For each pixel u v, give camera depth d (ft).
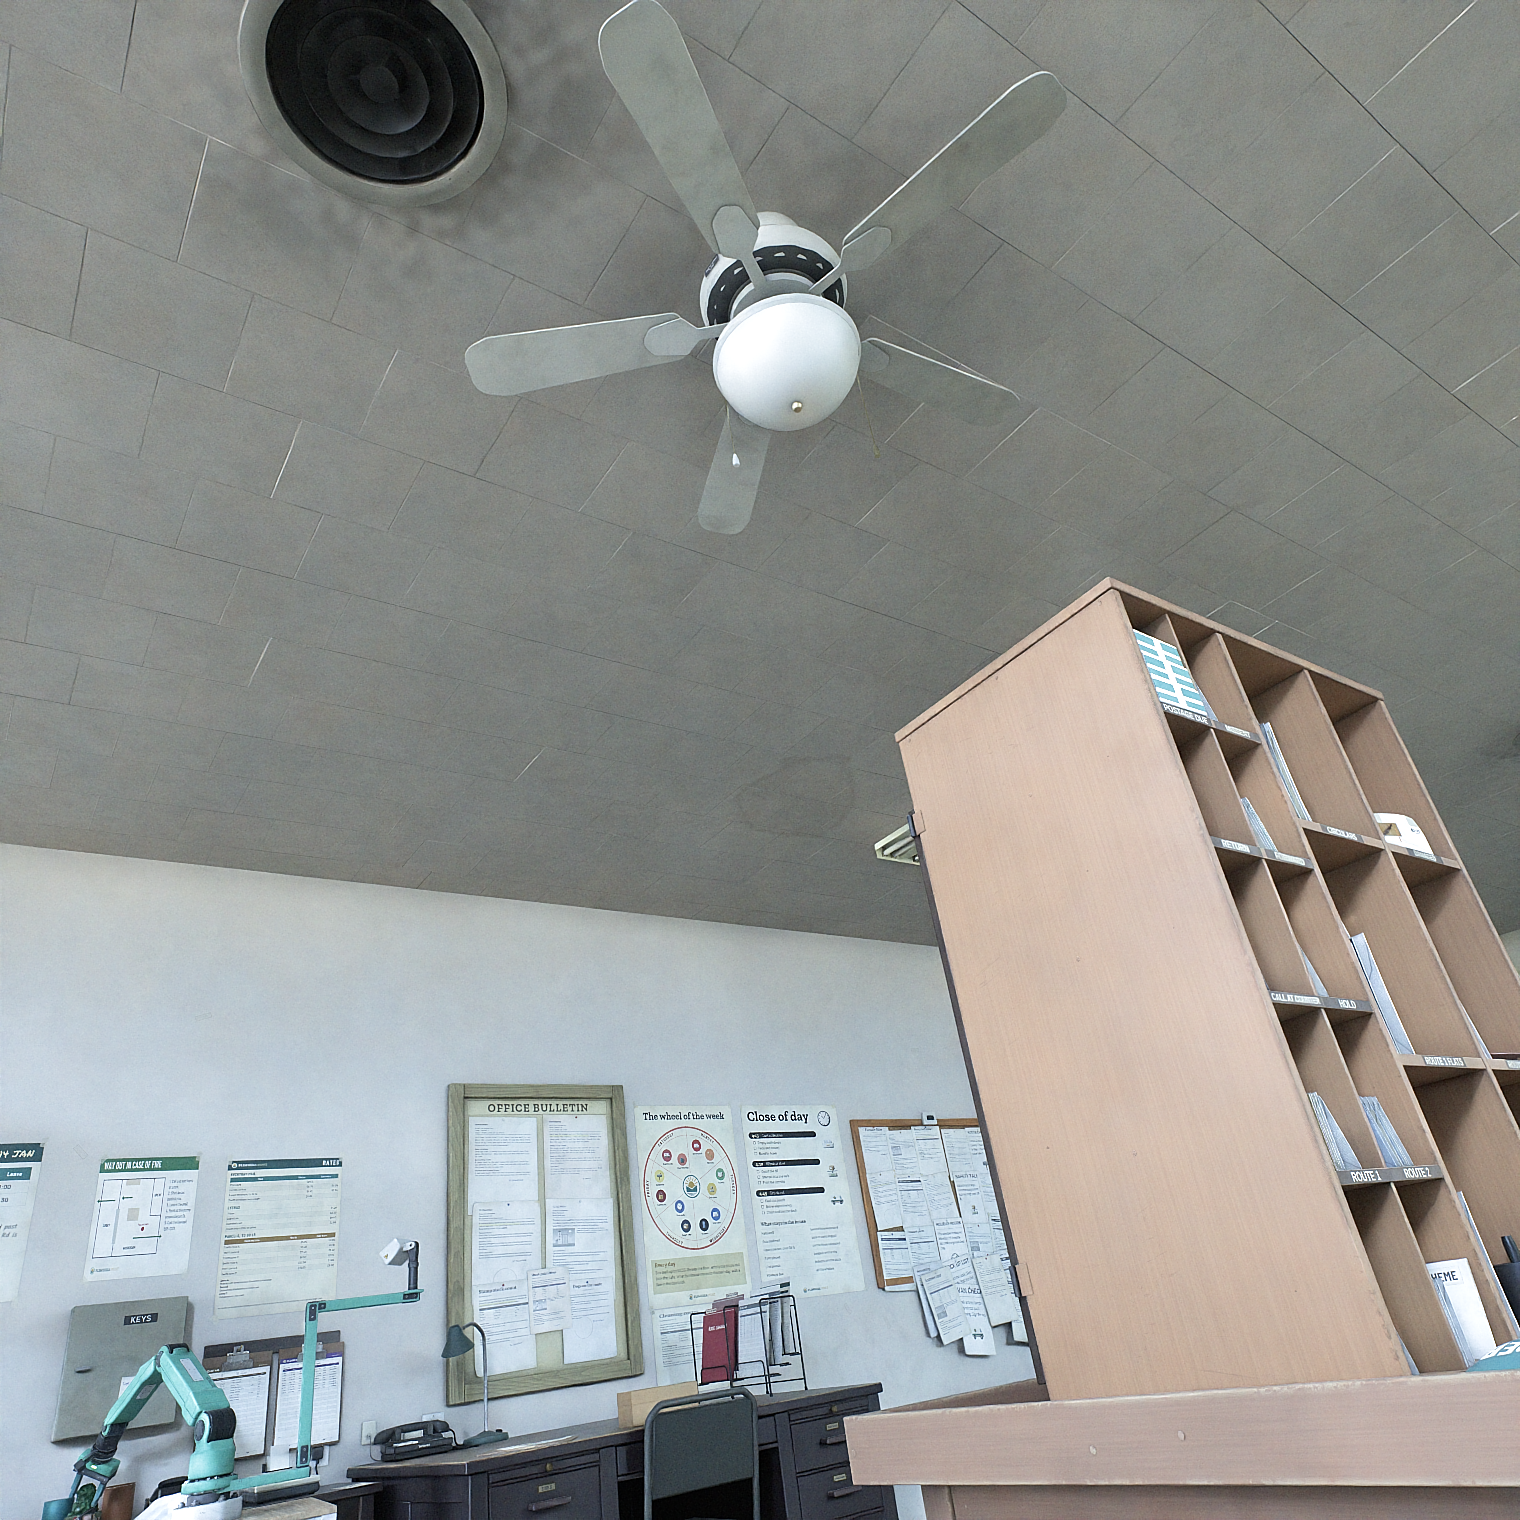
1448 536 12.039
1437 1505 3.708
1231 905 5.049
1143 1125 5.197
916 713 13.894
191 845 14.351
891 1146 19.423
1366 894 6.455
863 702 13.469
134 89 6.277
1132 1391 5.006
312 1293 13.253
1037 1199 5.621
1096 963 5.579
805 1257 17.405
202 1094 13.587
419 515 9.576
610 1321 15.088
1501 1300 4.776
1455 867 6.921
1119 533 11.179
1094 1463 4.494
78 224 6.917
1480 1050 5.851
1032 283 8.301
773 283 7.102
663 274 7.795
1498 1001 6.659
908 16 6.494
